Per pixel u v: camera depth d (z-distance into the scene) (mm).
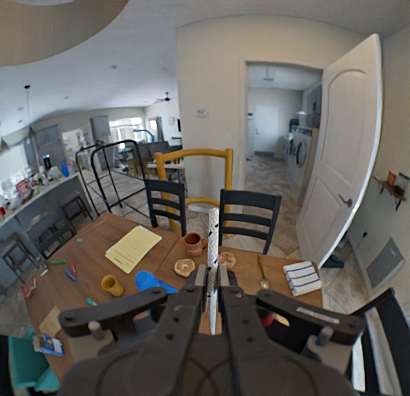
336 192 828
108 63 1407
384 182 706
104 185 3554
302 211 1570
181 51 1136
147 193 1147
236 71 1121
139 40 1061
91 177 4434
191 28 922
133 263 595
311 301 370
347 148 669
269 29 705
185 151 1492
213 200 1778
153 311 57
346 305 669
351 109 528
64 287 402
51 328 189
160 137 8973
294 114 4024
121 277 525
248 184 3058
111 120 5248
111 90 2855
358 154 548
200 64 1183
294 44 715
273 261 577
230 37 904
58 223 1657
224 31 872
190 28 923
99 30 136
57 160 2917
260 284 486
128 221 892
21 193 887
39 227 605
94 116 4388
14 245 659
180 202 1026
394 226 537
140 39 1043
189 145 1760
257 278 515
